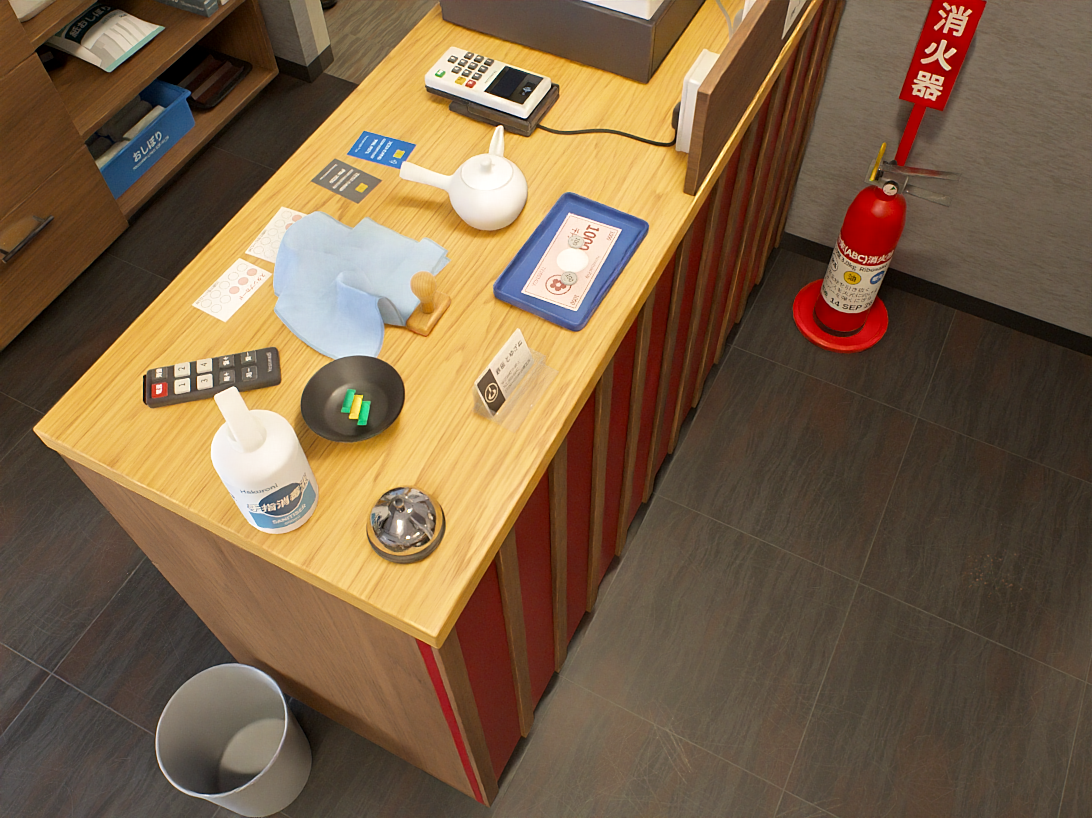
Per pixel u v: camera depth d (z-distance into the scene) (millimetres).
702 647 1874
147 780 1751
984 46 1811
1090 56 1734
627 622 1905
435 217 1281
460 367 1143
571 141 1360
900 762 1749
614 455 1519
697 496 2059
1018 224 2070
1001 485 2062
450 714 1211
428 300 1146
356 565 1003
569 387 1125
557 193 1303
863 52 1936
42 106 2078
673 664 1856
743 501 2050
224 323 1186
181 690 1583
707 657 1863
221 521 1034
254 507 967
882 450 2115
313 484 1015
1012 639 1874
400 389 1090
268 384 1123
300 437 1092
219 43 2772
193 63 2771
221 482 1061
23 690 1847
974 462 2095
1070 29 1715
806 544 1992
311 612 1142
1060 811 1699
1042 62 1783
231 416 872
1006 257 2149
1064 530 2001
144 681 1853
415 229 1269
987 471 2082
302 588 1070
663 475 2088
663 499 2056
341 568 1002
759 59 1335
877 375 2227
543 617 1496
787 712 1802
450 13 1491
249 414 877
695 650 1871
